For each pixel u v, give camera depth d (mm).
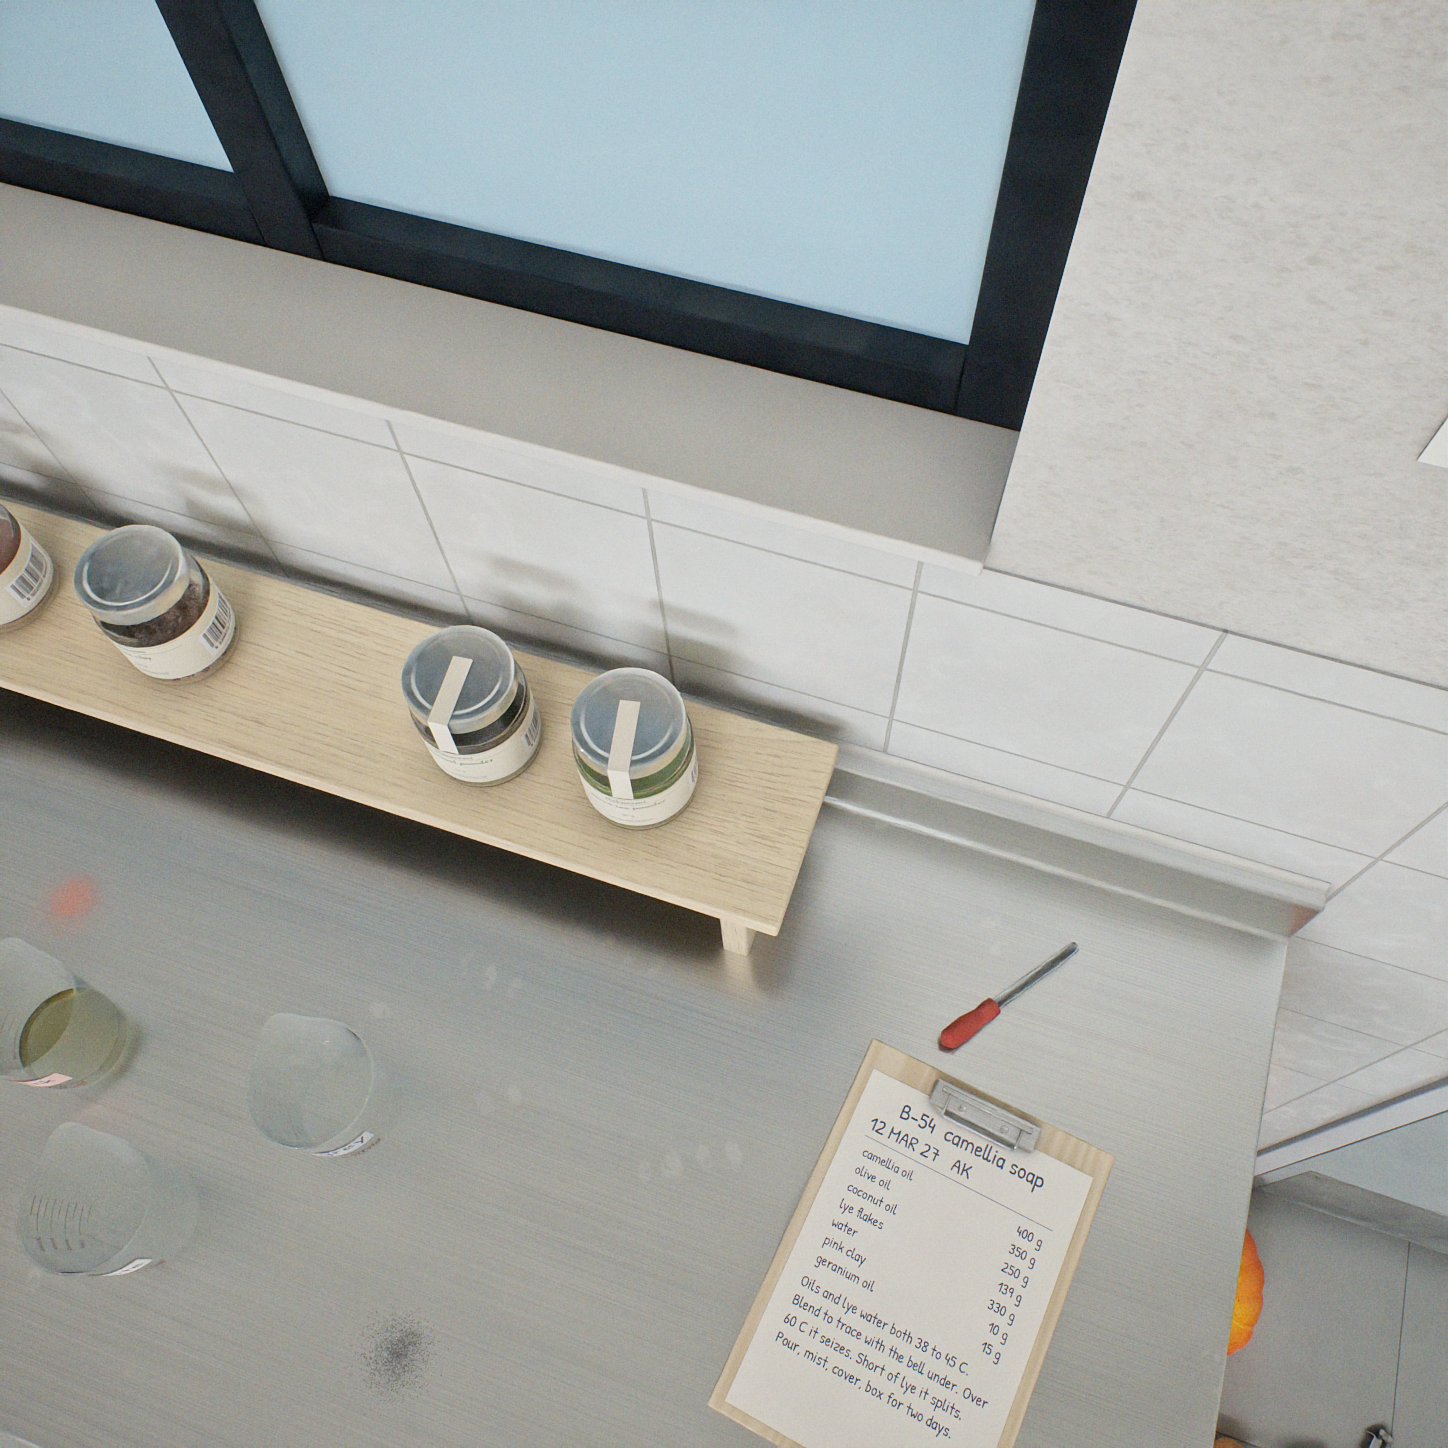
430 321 667
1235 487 512
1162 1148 775
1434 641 555
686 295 639
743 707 842
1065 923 841
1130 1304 736
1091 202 418
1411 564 517
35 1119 798
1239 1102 787
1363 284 411
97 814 893
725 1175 774
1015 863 861
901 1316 732
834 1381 718
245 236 696
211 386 706
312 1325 741
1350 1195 1418
